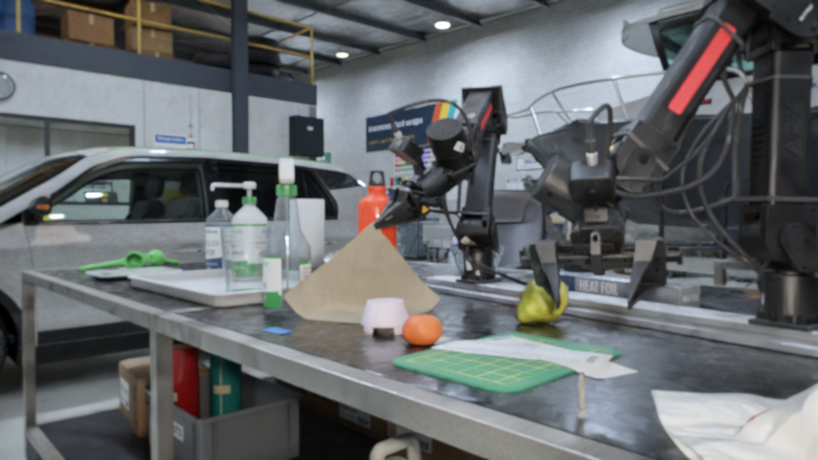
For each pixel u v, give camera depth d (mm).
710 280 9165
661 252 620
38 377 3706
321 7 12275
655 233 6927
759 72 742
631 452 418
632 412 504
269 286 1007
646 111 722
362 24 12957
